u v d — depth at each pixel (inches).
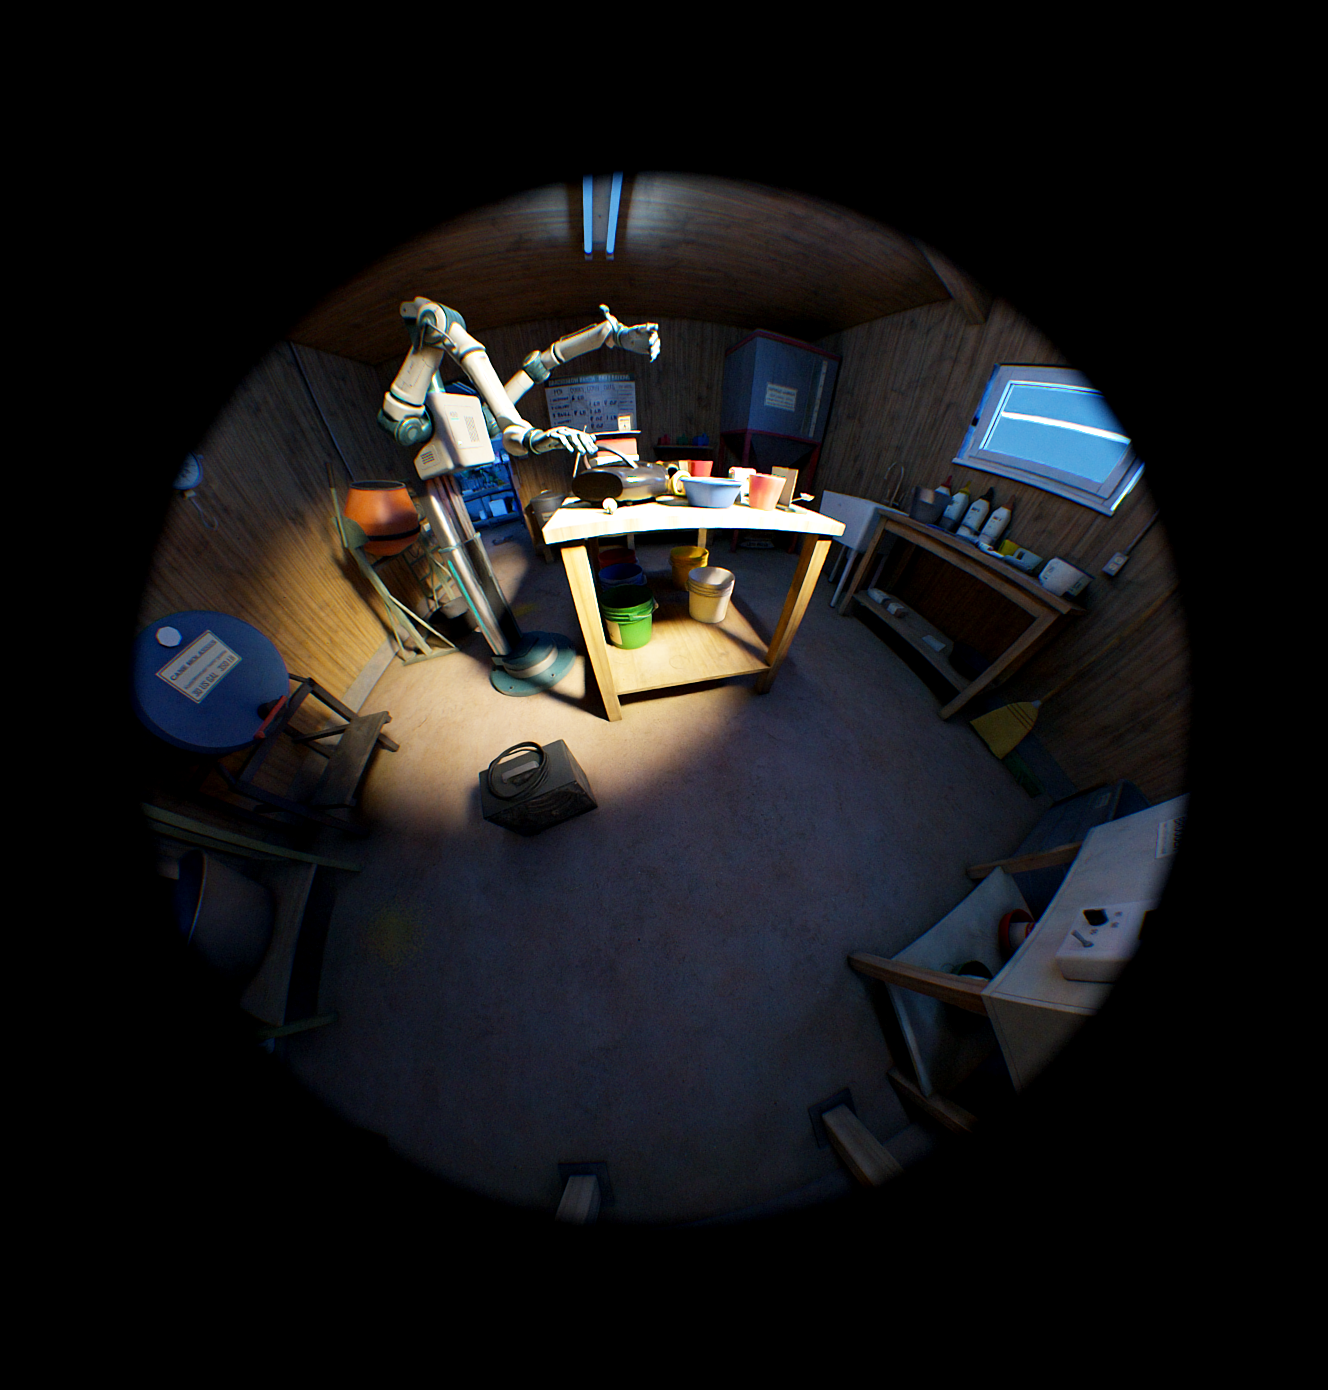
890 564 64.47
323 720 37.66
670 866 30.41
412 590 71.72
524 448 17.85
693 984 21.13
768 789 36.91
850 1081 11.55
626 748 42.15
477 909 25.36
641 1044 16.75
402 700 50.10
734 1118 10.83
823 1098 10.91
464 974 19.83
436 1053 12.85
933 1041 9.88
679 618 53.12
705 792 37.06
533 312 35.10
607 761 40.61
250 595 20.75
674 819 34.56
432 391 15.26
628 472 20.36
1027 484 22.26
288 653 29.78
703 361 58.65
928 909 22.54
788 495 24.02
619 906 27.14
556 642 58.57
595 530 20.35
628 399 66.96
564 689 50.99
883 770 37.44
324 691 26.10
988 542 33.10
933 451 37.69
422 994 17.06
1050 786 28.46
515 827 28.97
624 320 44.55
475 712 47.37
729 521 21.87
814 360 45.28
